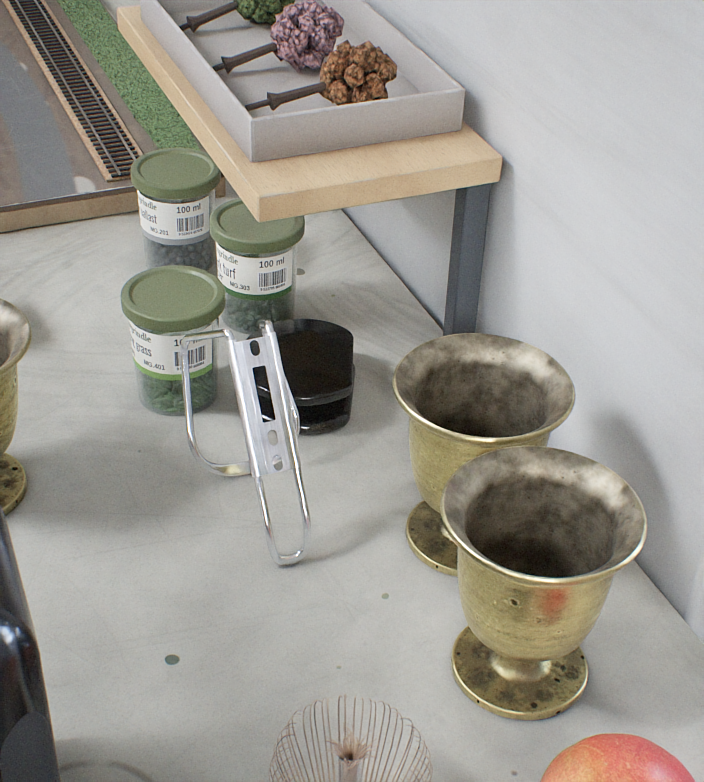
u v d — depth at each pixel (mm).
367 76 836
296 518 793
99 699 679
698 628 759
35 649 478
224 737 662
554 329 825
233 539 777
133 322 827
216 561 762
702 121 647
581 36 730
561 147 773
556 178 786
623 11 689
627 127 707
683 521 734
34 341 931
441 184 819
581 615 636
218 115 849
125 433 852
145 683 688
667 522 750
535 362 746
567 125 762
